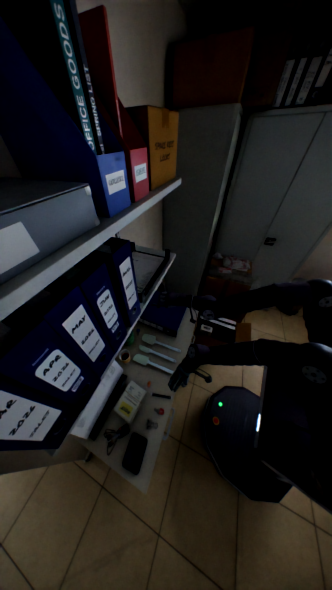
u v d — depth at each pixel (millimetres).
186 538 989
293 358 399
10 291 193
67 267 255
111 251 420
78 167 307
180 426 1369
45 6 197
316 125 1066
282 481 930
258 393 1520
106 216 357
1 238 189
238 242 1775
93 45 280
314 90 1037
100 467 1214
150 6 644
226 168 1026
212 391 1545
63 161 312
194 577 902
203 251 1375
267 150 1233
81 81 257
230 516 1040
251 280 1578
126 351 902
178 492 1117
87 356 371
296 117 1078
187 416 1415
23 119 291
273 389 718
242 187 1445
